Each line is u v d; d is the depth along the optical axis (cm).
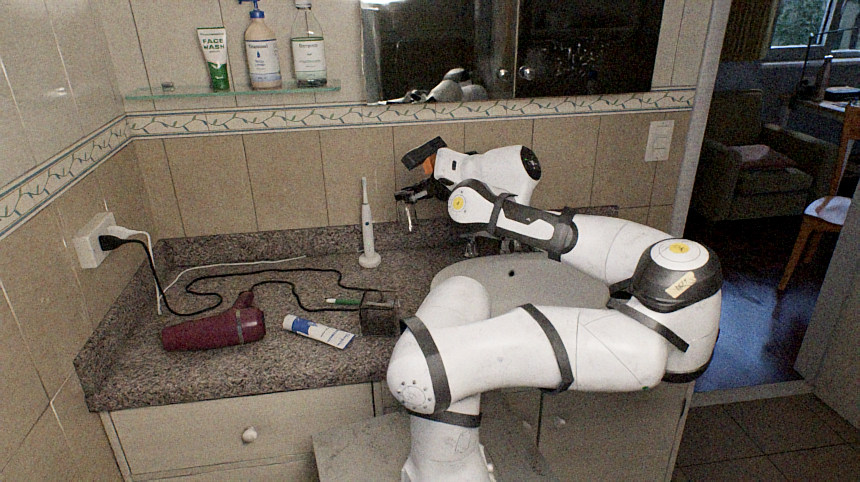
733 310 278.9
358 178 154.3
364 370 114.6
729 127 374.8
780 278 307.1
